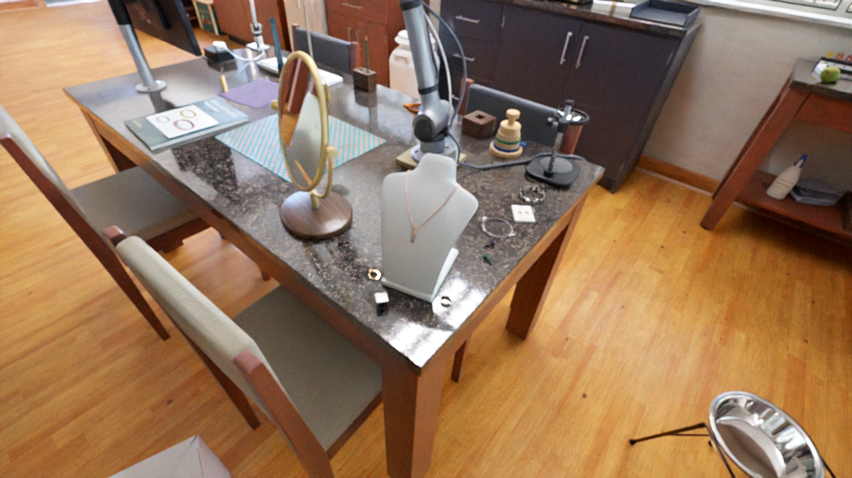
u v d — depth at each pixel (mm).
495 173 1012
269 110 1239
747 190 1968
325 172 977
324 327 954
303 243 780
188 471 882
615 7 1926
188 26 1134
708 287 1775
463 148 1106
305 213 816
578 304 1665
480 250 787
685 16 1899
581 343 1517
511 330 1510
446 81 2672
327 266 735
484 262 762
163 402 1272
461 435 1237
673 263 1886
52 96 3014
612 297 1704
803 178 1964
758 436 995
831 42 1743
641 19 1827
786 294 1763
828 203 1893
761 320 1642
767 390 1399
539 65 2211
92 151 2426
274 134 1116
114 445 1167
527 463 1183
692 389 1390
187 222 1296
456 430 1248
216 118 1155
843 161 1913
